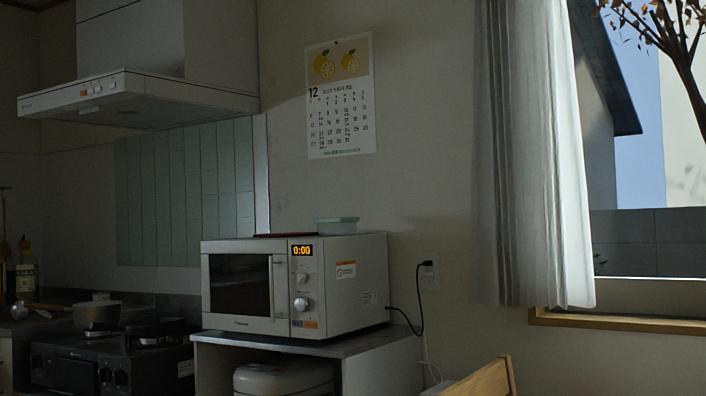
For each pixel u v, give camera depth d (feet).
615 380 5.523
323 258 5.801
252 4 7.971
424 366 6.616
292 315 5.887
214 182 8.441
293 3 7.699
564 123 5.637
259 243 6.137
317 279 5.723
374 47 7.011
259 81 8.016
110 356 6.549
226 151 8.314
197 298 8.540
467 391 4.469
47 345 7.223
